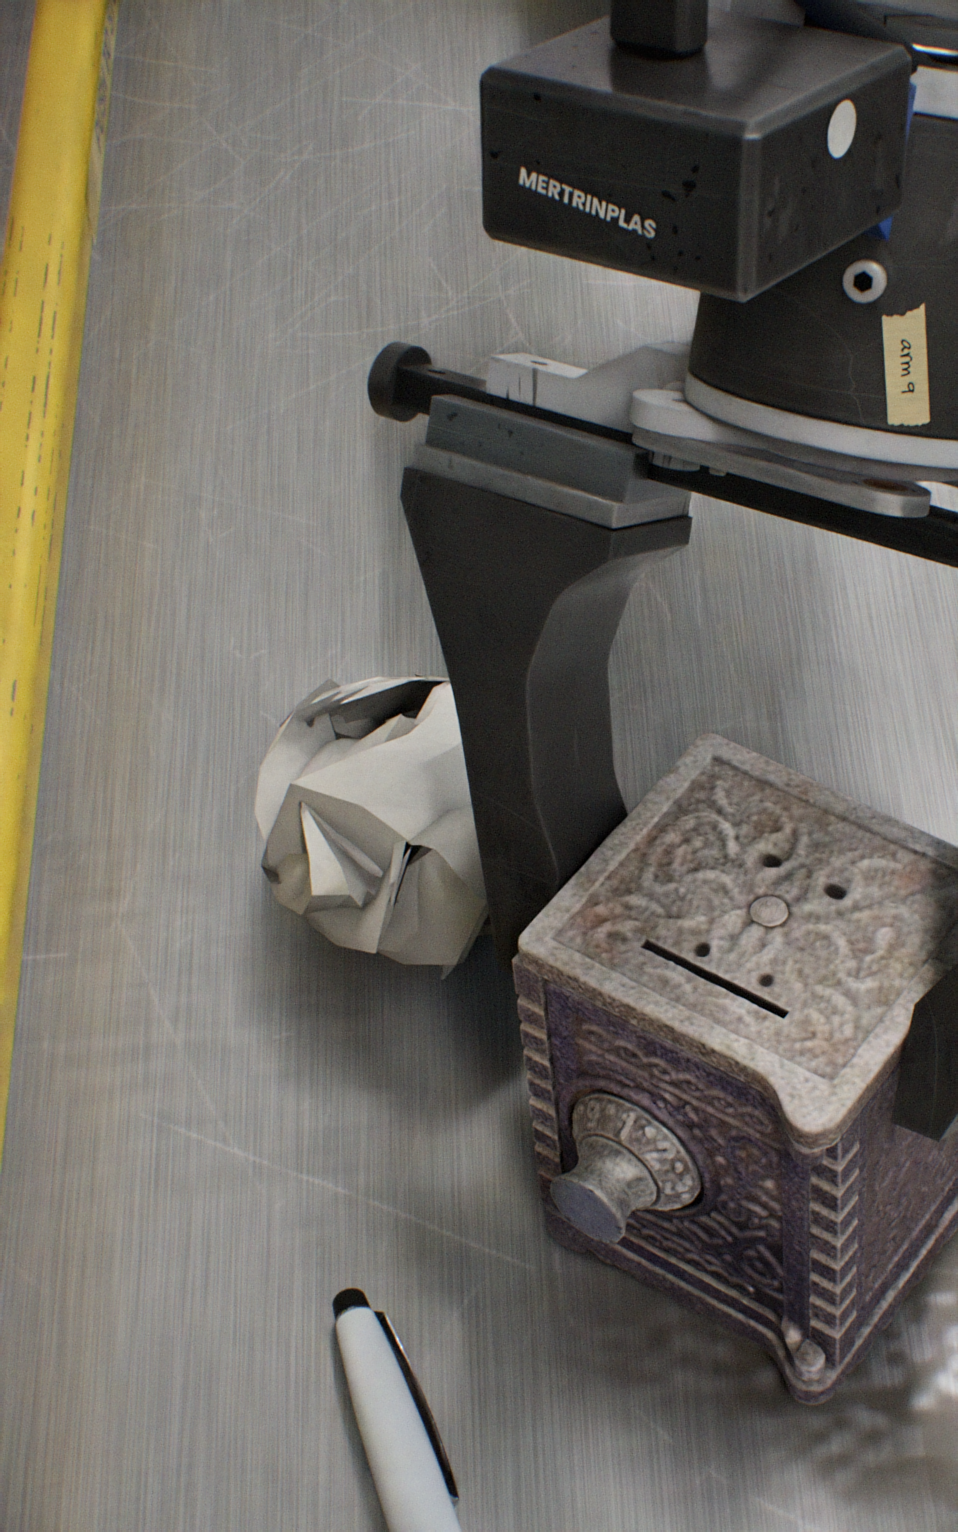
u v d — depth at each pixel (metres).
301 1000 0.573
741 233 0.361
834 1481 0.497
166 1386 0.516
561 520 0.468
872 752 0.610
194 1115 0.556
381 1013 0.570
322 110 0.776
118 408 0.697
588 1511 0.496
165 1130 0.554
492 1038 0.565
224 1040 0.567
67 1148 0.552
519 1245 0.532
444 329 0.712
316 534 0.664
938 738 0.612
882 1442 0.501
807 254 0.374
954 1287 0.521
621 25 0.378
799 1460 0.500
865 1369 0.512
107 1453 0.508
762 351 0.427
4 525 0.592
